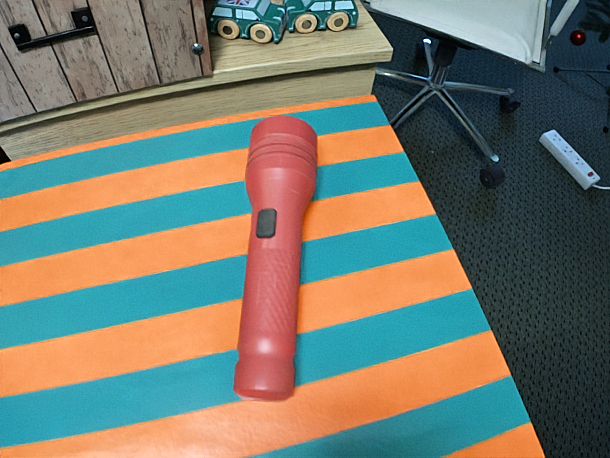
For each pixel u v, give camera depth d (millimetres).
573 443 926
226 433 205
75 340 224
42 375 213
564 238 1233
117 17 398
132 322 232
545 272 1168
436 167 1344
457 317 243
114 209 269
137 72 463
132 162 289
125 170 286
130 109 525
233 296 243
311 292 247
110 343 225
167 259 253
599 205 1310
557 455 912
